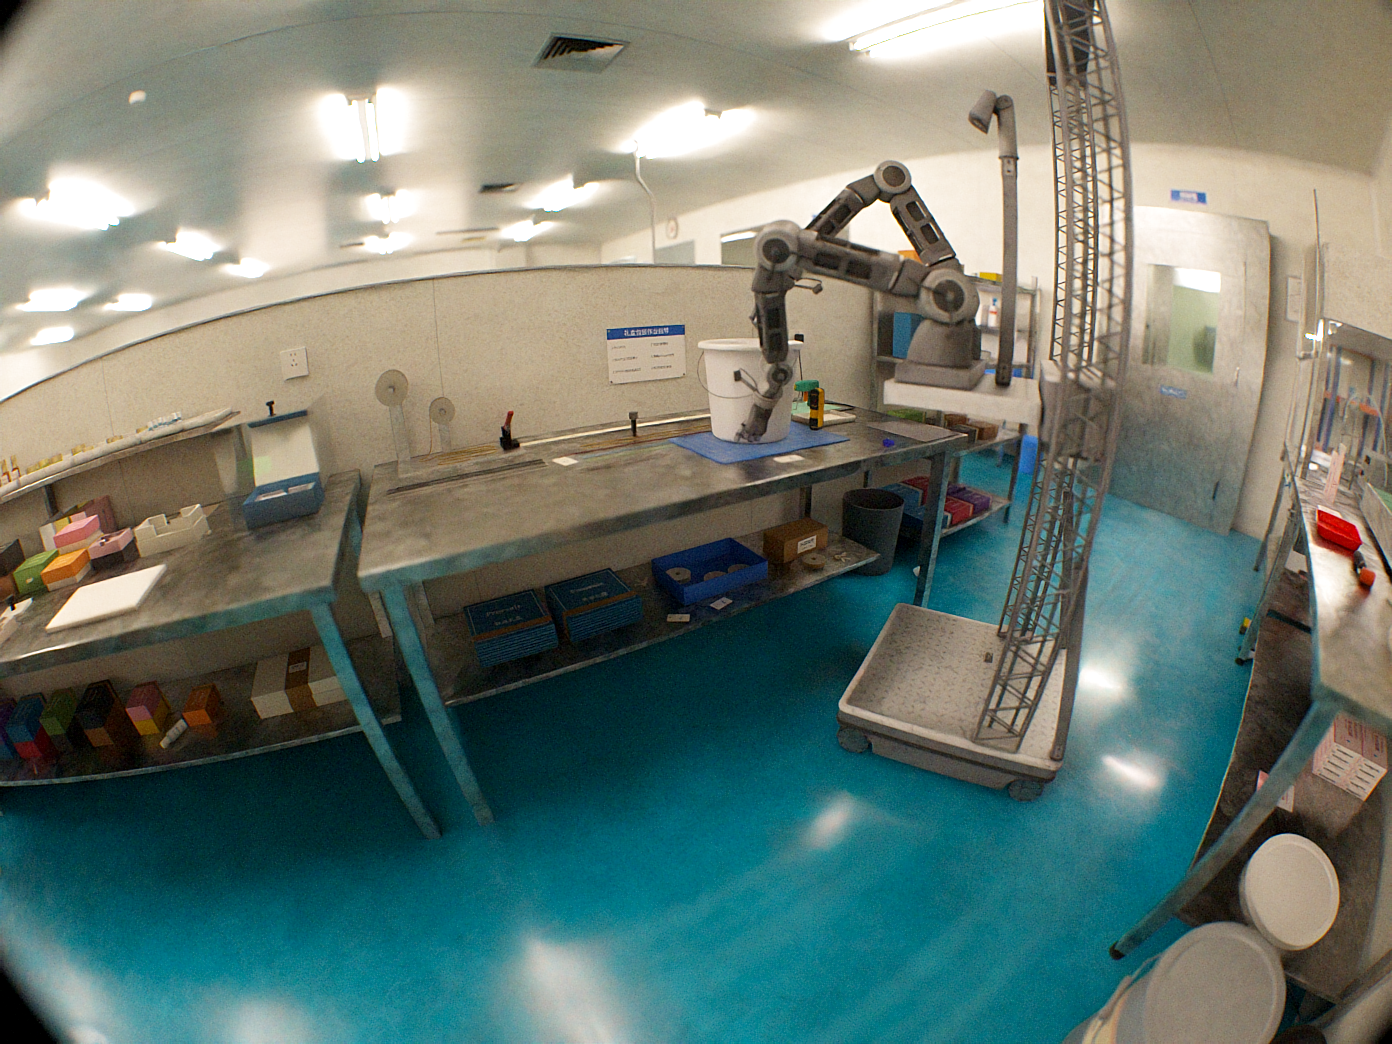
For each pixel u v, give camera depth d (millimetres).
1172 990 304
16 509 576
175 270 4037
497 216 6582
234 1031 312
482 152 3680
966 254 4091
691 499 1083
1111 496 3183
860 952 780
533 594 1606
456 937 768
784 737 1415
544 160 4228
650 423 1711
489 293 1427
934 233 1160
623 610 1576
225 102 1381
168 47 675
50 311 2476
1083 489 877
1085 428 850
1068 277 769
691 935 843
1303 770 627
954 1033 558
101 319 4316
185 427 884
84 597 527
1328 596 485
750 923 870
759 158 4589
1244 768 732
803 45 2163
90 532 674
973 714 1205
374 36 1460
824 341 2190
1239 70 994
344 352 1238
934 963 724
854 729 1281
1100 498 816
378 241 6602
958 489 2756
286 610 689
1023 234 3561
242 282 6589
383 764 894
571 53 2167
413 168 3684
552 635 1460
